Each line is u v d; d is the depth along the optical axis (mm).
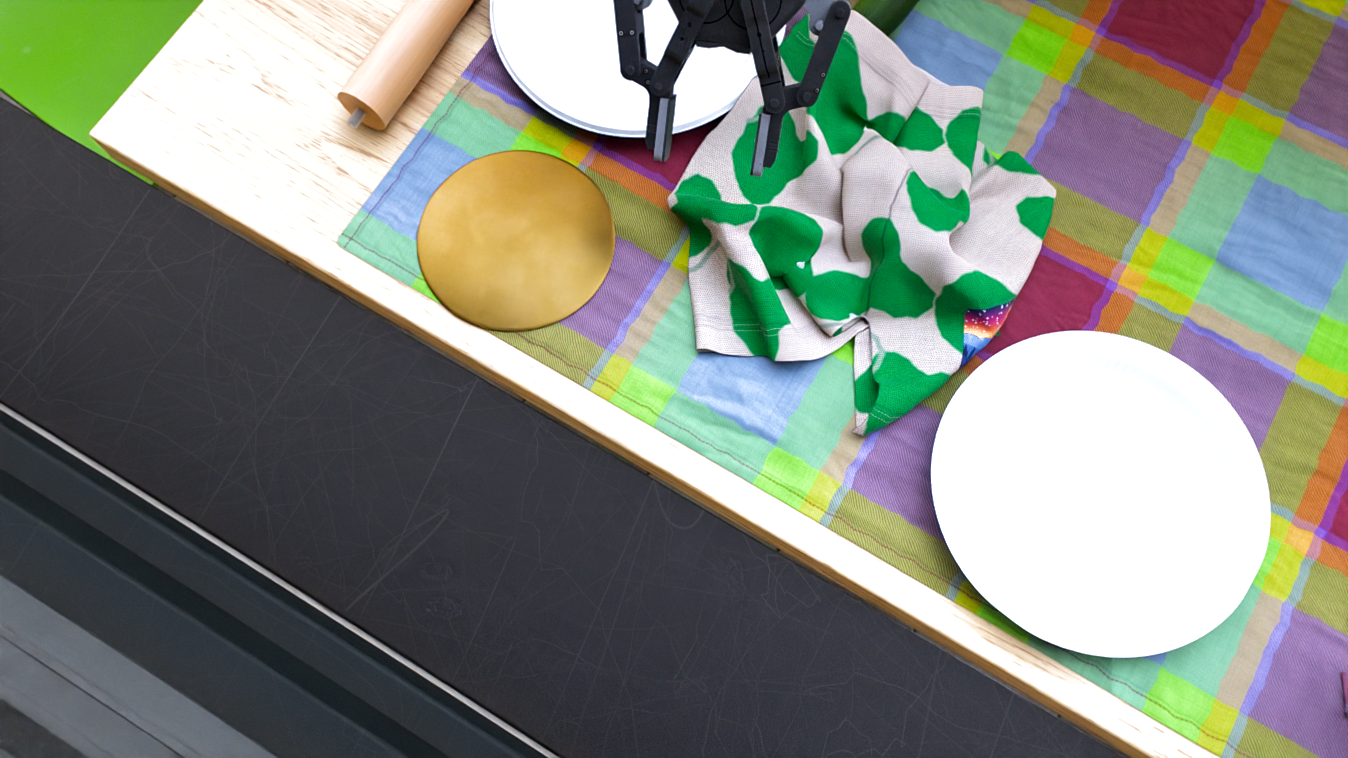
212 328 523
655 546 492
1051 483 685
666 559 490
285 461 504
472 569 489
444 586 486
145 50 1085
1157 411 699
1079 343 697
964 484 684
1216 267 731
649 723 469
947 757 465
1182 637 640
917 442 694
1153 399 700
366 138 761
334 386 515
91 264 533
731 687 473
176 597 395
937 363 695
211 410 511
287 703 369
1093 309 722
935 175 730
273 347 521
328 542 492
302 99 770
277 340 522
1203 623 643
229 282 531
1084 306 722
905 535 676
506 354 713
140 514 447
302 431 508
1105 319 720
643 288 726
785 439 695
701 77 774
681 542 492
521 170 748
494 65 778
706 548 491
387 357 519
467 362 734
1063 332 696
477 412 511
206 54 781
